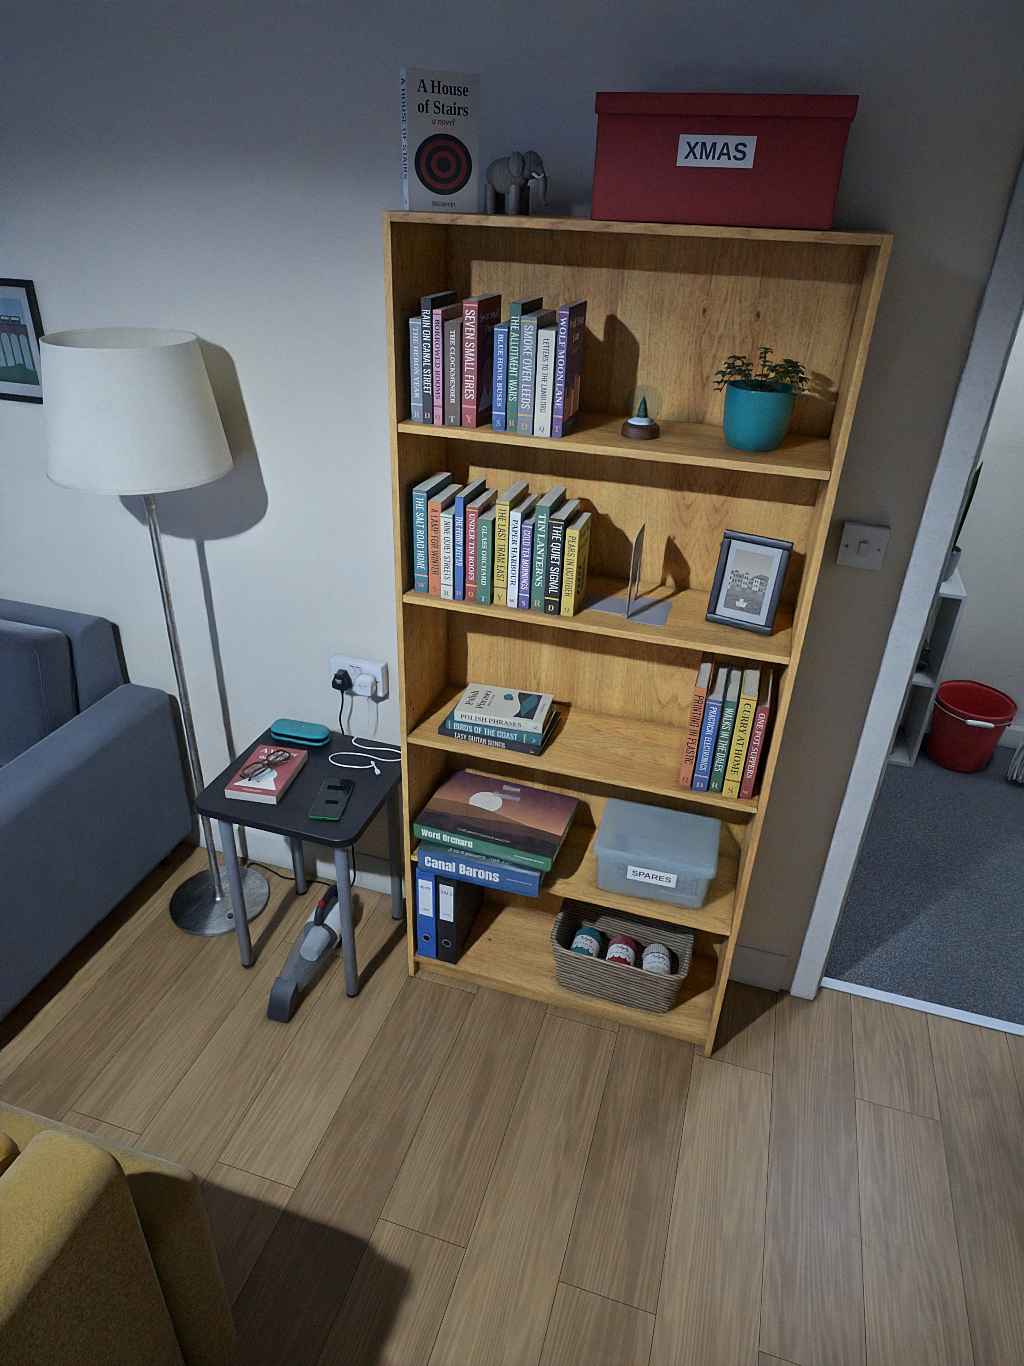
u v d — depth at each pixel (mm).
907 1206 1823
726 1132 1954
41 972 2111
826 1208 1814
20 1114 1304
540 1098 2011
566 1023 2196
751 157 1249
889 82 1377
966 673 3335
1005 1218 1809
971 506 3056
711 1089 2048
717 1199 1822
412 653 1878
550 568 1663
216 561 2210
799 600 1631
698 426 1660
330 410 1923
